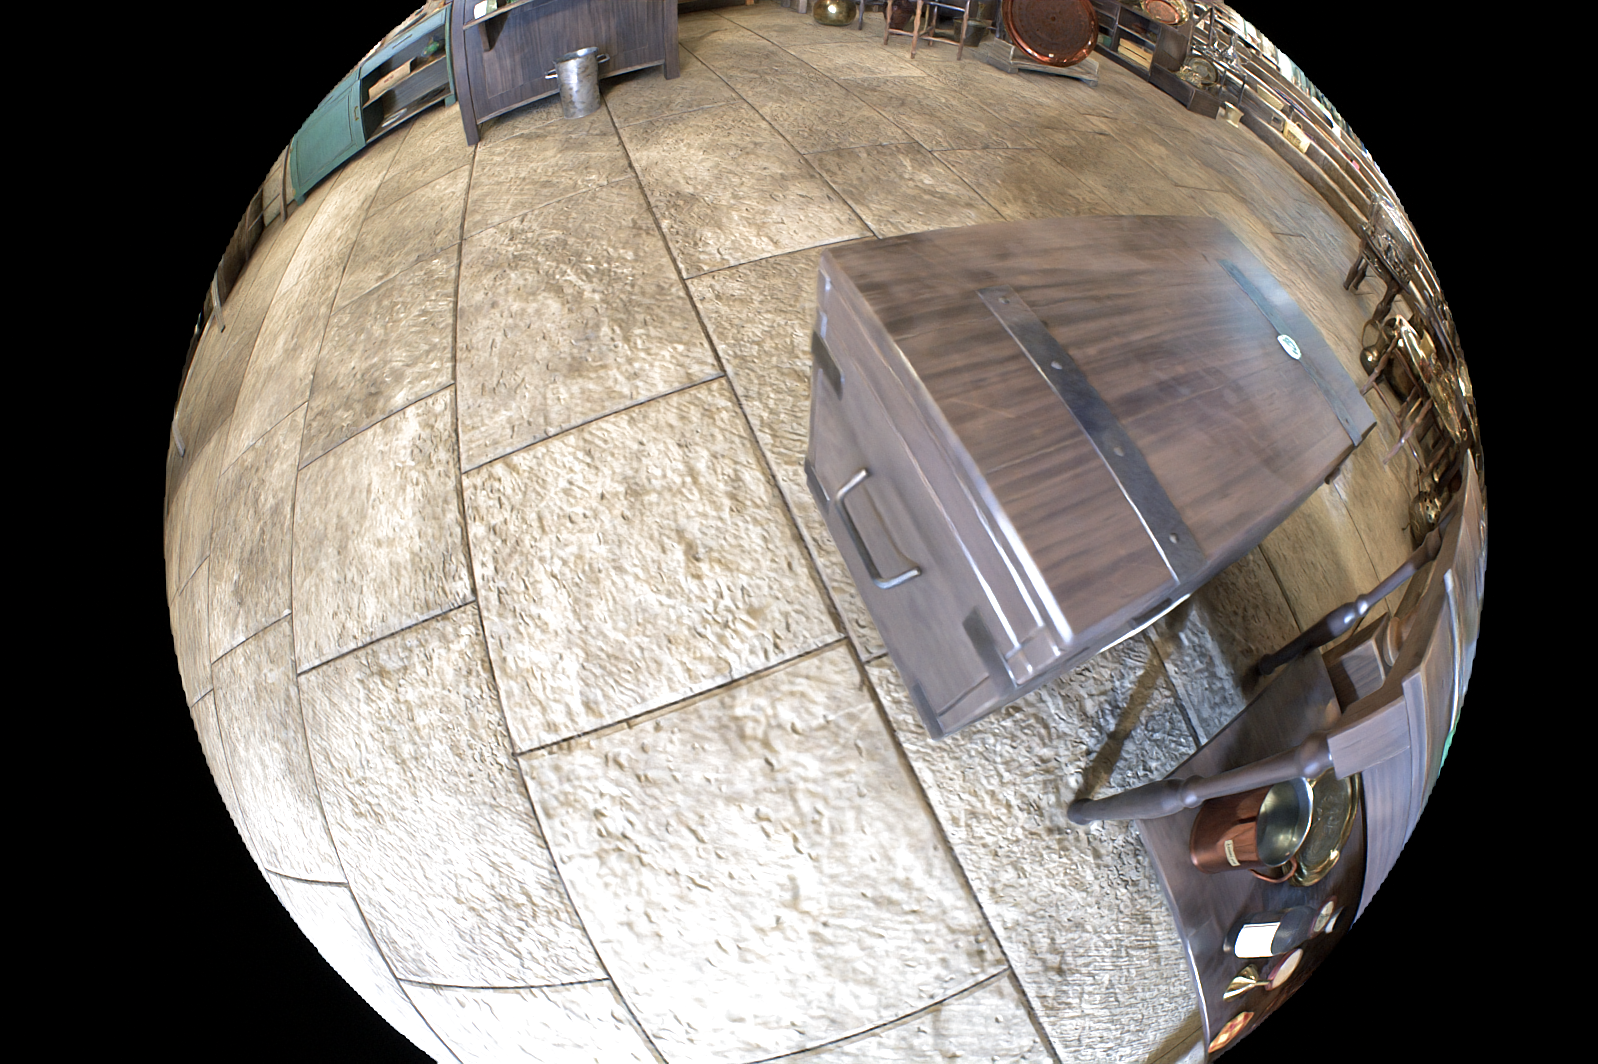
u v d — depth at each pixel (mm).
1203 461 424
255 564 765
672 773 709
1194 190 1555
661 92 1586
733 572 837
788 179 1285
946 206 1267
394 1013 390
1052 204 1328
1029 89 1803
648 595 815
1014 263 512
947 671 578
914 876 664
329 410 939
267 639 703
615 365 993
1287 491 420
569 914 605
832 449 682
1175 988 547
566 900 616
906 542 567
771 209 1219
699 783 706
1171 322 500
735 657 784
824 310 550
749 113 1479
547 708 732
